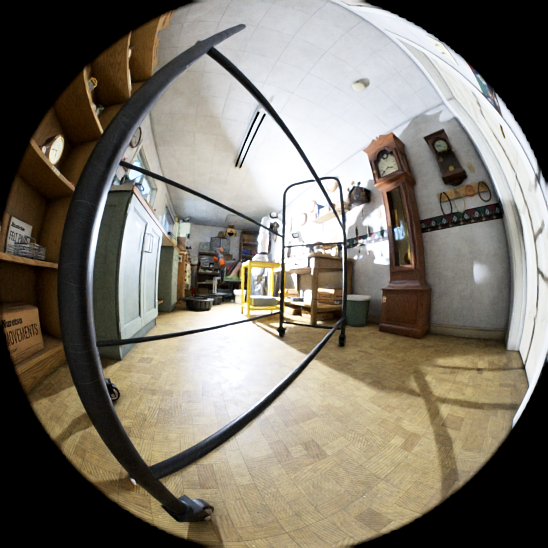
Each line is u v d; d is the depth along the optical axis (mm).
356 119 1313
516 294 278
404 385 487
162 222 2929
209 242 5264
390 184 1298
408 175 1124
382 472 143
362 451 234
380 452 210
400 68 441
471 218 730
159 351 772
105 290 537
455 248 904
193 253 5033
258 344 1114
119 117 53
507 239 411
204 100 1085
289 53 604
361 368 717
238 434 324
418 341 941
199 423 338
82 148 312
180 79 719
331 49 499
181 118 1258
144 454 150
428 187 1082
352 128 1468
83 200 51
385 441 243
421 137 991
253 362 826
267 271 3145
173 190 2913
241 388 572
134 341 405
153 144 1505
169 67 62
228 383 597
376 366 712
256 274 3045
